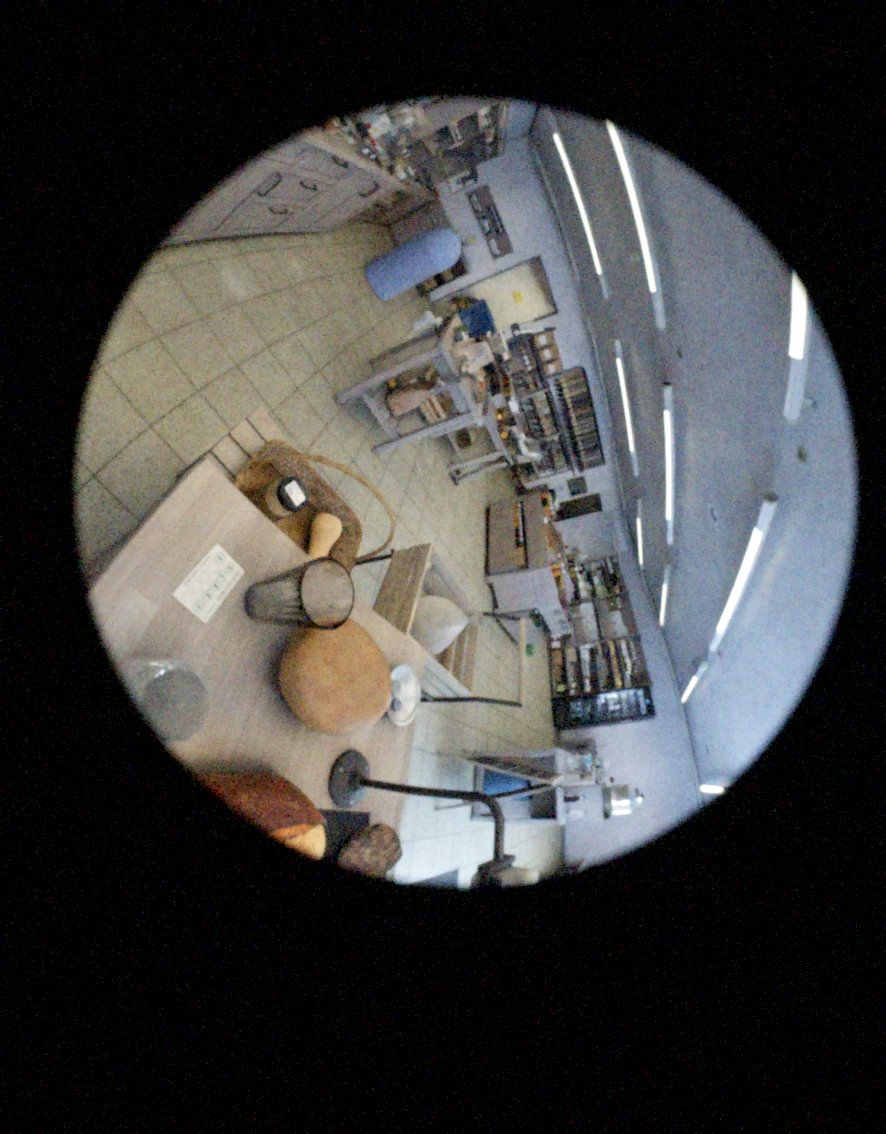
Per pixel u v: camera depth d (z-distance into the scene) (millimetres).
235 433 739
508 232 4265
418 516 2812
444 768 2013
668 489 3126
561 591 4087
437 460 3574
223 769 263
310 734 394
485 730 2797
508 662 3952
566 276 4631
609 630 6296
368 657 446
